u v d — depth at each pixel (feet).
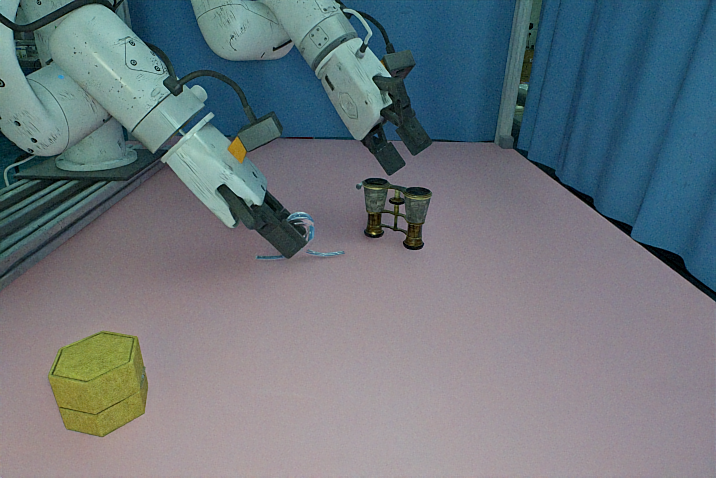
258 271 1.742
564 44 2.916
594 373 1.271
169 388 1.177
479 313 1.524
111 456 0.990
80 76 1.395
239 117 3.736
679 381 1.251
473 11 3.427
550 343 1.388
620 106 2.341
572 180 2.781
